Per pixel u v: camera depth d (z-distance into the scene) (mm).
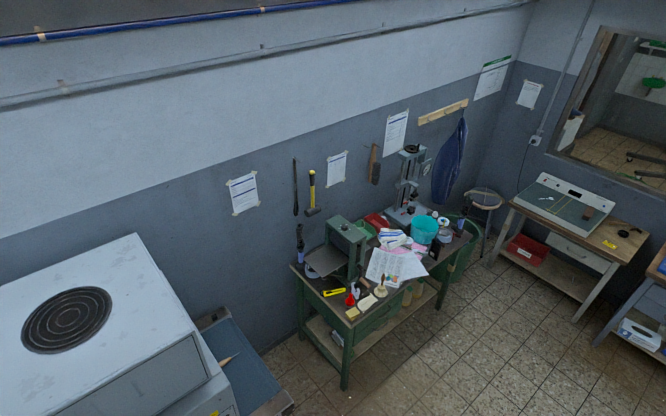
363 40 1897
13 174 1207
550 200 2988
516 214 3663
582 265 3342
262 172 1898
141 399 1111
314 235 2471
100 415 1033
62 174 1301
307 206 2271
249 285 2288
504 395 2594
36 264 1396
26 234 1322
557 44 2829
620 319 2668
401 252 2463
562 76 2860
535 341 2937
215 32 1399
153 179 1531
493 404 2544
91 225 1459
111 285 1240
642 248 2914
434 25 2200
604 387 2653
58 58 1134
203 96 1493
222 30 1412
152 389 1121
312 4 1569
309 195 2232
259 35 1519
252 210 1986
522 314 3139
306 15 1613
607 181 2924
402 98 2351
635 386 2662
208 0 1328
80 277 1265
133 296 1205
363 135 2281
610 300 3255
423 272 2330
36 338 1079
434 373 2712
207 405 1255
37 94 1120
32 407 928
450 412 2497
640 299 2505
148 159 1475
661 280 2336
